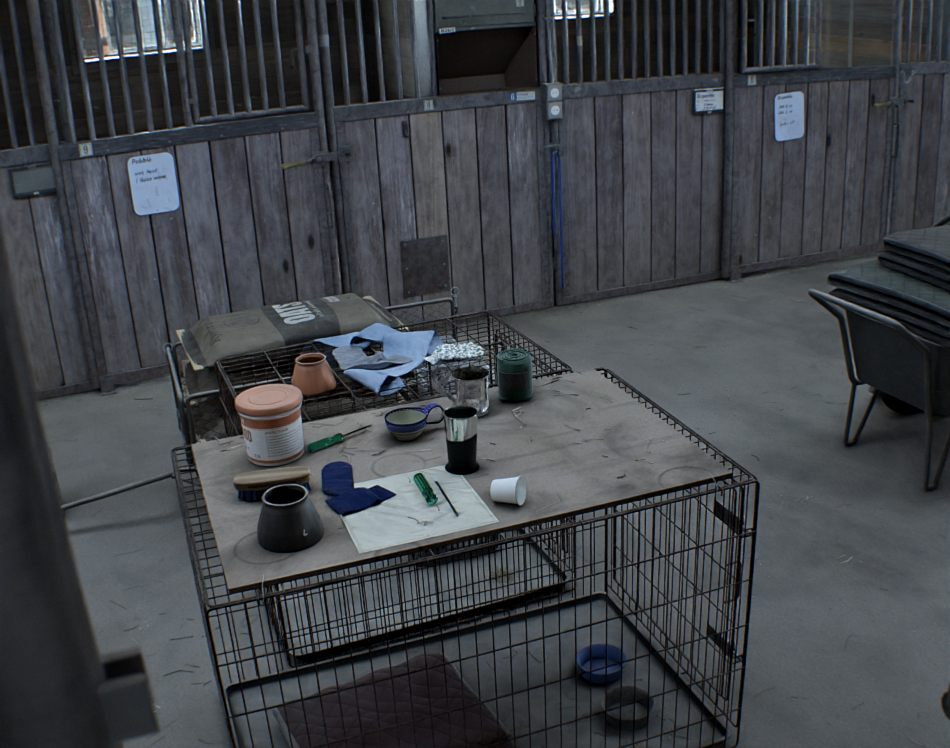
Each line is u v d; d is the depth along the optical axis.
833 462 3.974
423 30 5.271
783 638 2.965
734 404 4.536
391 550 2.032
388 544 2.052
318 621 3.148
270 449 2.383
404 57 7.575
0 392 0.338
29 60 7.517
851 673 2.792
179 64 4.655
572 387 2.753
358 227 5.317
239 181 4.947
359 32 4.979
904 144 6.479
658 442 2.419
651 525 3.615
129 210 4.797
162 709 2.799
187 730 2.715
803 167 6.161
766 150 6.017
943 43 6.542
